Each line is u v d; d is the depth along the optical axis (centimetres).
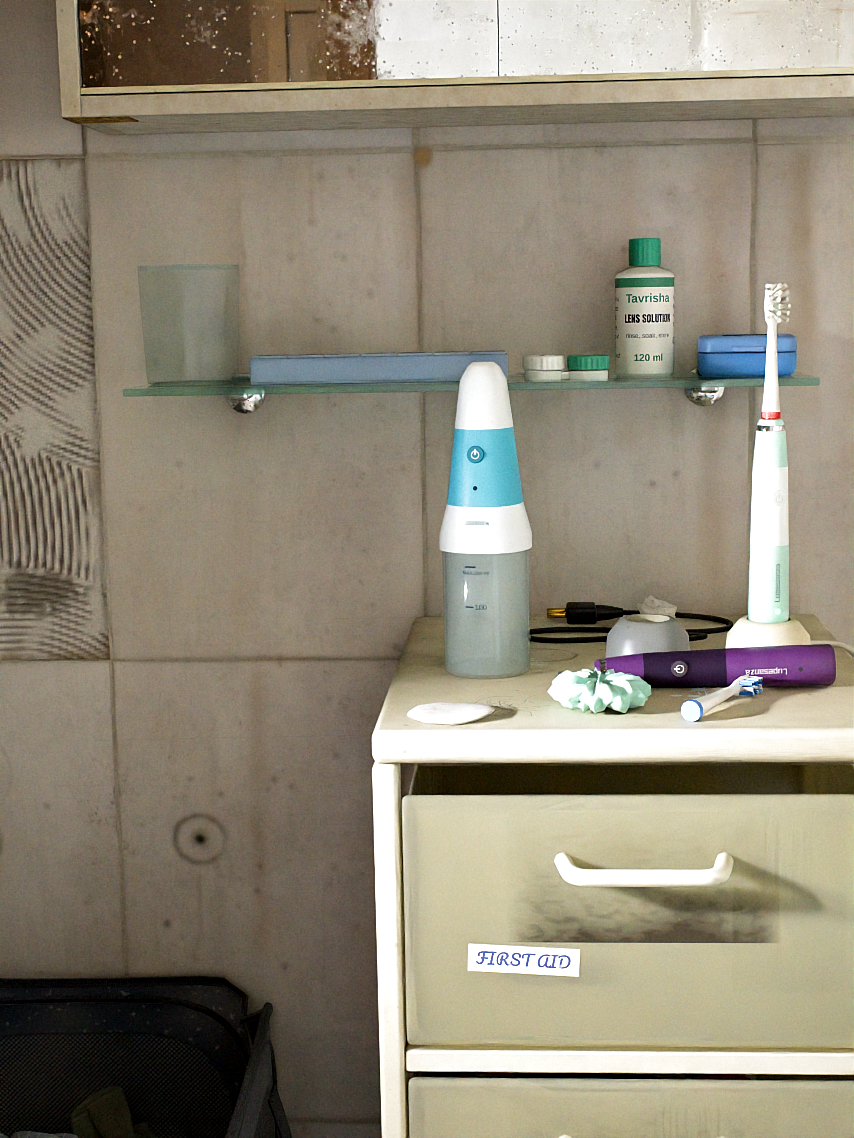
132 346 141.1
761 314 137.8
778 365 127.5
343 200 138.2
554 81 121.7
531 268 138.2
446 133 136.9
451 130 136.8
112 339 141.1
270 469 142.1
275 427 141.5
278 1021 150.0
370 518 142.3
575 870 102.6
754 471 118.1
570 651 126.6
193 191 138.8
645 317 130.9
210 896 148.5
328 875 147.6
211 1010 147.3
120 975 150.2
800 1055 106.5
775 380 116.9
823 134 135.2
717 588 141.6
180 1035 148.1
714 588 141.6
